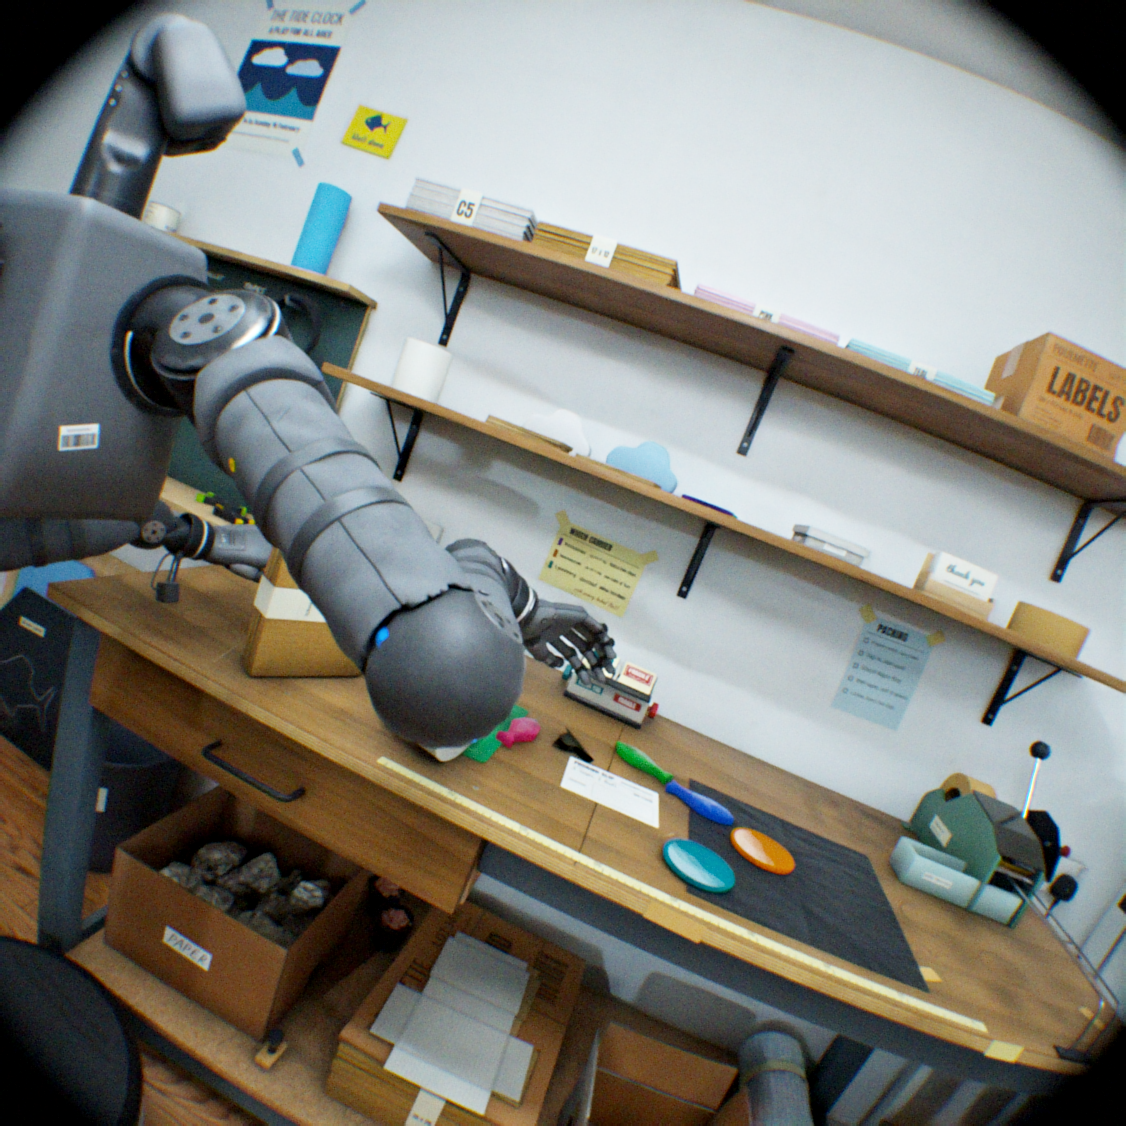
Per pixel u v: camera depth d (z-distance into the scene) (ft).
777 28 3.816
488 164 4.335
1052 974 2.635
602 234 4.220
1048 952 2.852
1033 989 2.459
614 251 3.513
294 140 4.631
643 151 4.102
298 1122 2.962
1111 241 3.505
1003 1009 2.250
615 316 4.155
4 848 4.351
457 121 4.350
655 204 4.124
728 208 4.027
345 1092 3.129
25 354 1.384
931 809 3.850
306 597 2.766
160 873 3.275
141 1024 3.167
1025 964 2.667
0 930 3.682
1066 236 3.575
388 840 2.568
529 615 2.292
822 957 2.268
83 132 5.099
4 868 4.182
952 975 2.407
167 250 1.564
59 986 2.846
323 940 3.733
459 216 3.696
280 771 2.650
